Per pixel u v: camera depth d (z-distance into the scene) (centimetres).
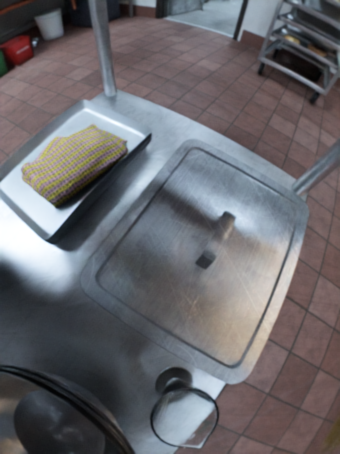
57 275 34.5
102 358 29.5
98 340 30.6
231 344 22.4
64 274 34.6
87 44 126.4
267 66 122.1
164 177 31.0
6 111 91.2
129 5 147.4
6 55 107.0
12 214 38.8
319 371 48.5
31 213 35.5
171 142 47.5
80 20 142.1
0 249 35.7
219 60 117.9
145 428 24.9
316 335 53.5
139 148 41.4
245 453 38.7
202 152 33.9
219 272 26.0
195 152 33.8
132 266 26.0
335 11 71.9
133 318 23.1
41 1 115.3
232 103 95.8
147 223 28.3
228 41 138.4
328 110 105.5
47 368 28.0
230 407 45.6
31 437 20.2
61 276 34.4
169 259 26.5
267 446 39.2
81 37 133.9
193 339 22.7
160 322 23.4
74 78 102.6
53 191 33.7
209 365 21.1
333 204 73.9
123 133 44.0
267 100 100.5
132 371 28.9
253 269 26.3
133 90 96.7
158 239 27.5
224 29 154.6
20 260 35.1
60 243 36.8
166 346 21.9
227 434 42.0
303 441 38.4
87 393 20.7
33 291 33.0
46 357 28.8
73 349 29.7
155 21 154.6
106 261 25.9
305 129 92.6
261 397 46.4
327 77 91.7
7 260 34.9
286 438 39.7
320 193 75.7
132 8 151.1
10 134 83.5
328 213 72.0
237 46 134.5
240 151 47.5
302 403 44.6
